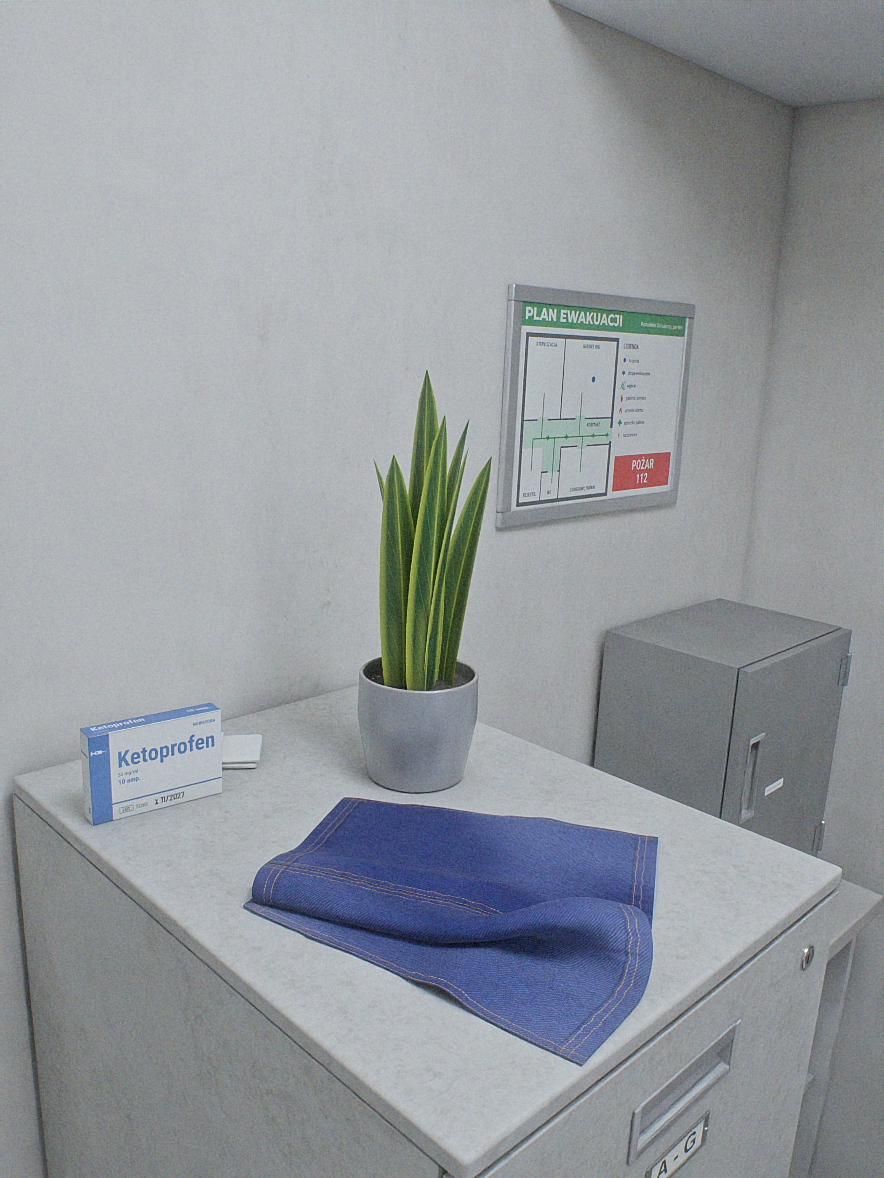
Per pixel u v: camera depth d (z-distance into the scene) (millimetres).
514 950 693
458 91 1177
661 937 725
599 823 899
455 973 657
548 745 1585
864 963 1866
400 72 1111
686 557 1769
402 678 946
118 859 800
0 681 929
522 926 678
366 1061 585
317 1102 613
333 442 1154
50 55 843
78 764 972
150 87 913
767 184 1712
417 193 1165
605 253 1435
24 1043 1023
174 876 779
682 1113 697
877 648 1766
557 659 1554
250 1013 659
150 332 965
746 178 1661
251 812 891
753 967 737
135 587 1011
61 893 886
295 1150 643
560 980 666
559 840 858
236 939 700
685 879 807
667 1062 664
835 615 1815
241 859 810
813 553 1829
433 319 1225
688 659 1488
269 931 712
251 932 710
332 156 1071
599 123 1368
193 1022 726
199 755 903
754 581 1925
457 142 1193
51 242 879
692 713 1496
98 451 953
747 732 1451
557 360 1397
